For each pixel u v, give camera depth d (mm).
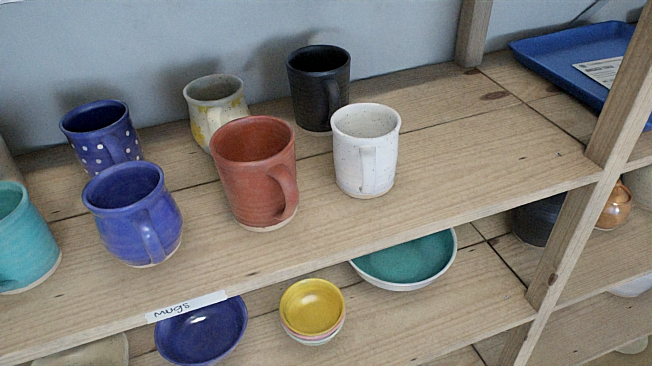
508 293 830
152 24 632
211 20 656
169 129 703
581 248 698
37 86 629
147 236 422
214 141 486
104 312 448
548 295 764
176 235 485
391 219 530
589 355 1083
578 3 876
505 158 609
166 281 475
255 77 735
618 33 875
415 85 776
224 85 641
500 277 859
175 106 718
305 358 751
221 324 794
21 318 447
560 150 617
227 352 695
